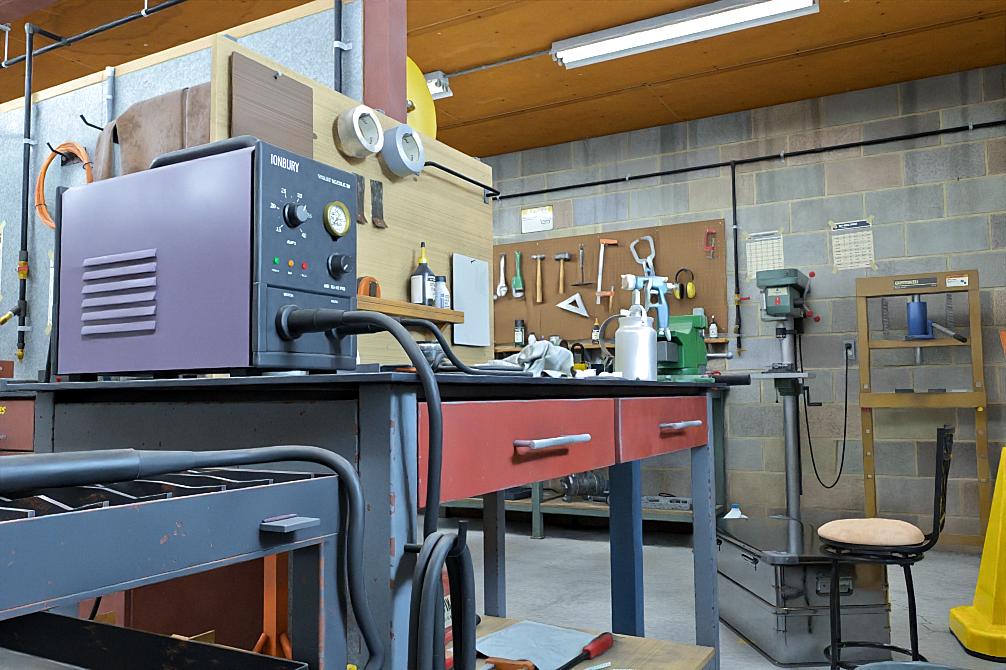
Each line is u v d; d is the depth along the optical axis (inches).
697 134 201.34
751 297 192.66
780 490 187.01
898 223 178.10
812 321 185.60
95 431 46.04
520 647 80.01
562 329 215.48
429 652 33.20
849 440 180.43
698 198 200.30
